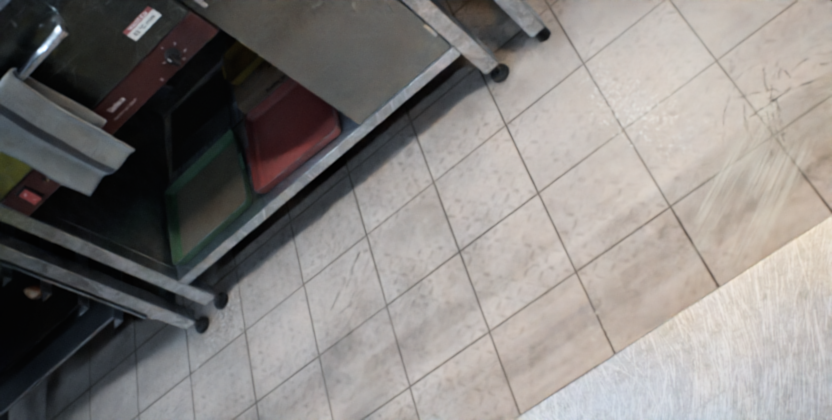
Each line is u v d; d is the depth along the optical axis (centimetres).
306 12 174.3
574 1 196.4
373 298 198.8
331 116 207.4
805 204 143.9
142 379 243.6
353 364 194.4
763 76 158.4
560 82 189.4
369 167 218.4
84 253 206.0
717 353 47.4
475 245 185.8
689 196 158.1
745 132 156.2
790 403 44.0
